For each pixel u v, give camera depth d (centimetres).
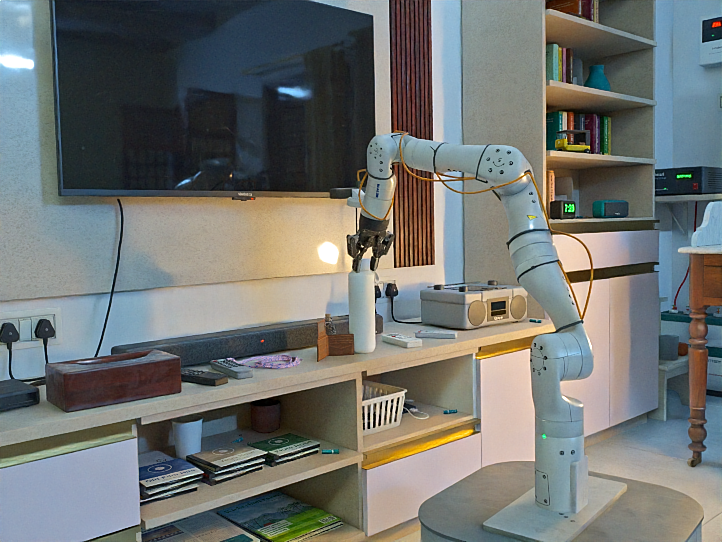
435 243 258.2
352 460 176.9
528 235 145.3
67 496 131.0
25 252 163.7
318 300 223.5
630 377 279.7
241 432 199.3
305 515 186.3
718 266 236.3
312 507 191.4
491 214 256.8
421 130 247.4
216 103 186.9
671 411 316.0
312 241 218.3
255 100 194.7
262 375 162.4
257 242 205.2
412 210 246.5
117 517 137.4
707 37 351.2
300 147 205.2
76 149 163.5
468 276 266.3
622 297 273.6
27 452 128.0
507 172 150.1
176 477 156.4
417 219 248.1
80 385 134.6
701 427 244.5
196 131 183.3
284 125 201.3
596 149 289.1
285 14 200.3
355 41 217.6
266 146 197.6
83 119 164.3
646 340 287.3
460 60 263.8
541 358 135.6
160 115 176.7
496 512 138.8
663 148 370.5
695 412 244.3
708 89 361.9
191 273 191.7
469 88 260.9
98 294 177.5
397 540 195.0
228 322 202.4
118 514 137.5
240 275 201.8
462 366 212.6
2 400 134.1
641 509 138.8
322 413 190.5
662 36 365.8
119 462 137.3
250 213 203.3
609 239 265.8
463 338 206.3
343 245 226.5
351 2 225.4
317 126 209.0
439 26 255.8
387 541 192.9
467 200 264.5
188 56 181.1
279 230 210.1
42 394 148.6
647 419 304.5
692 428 245.6
